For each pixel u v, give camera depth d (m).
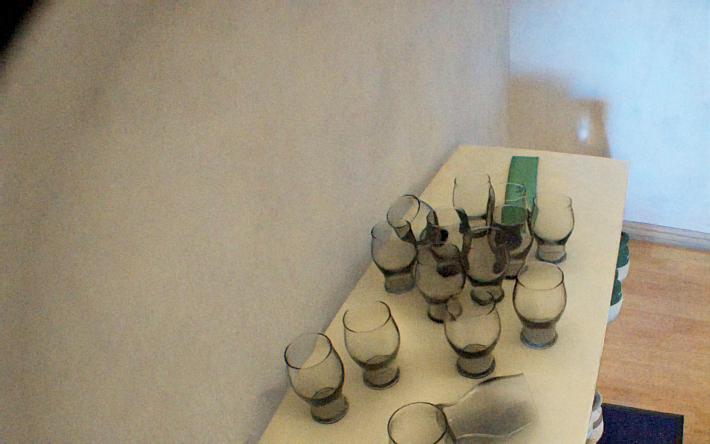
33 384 0.264
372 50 0.675
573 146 1.549
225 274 0.491
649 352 1.355
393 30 0.717
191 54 0.357
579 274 0.758
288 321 0.625
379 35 0.681
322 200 0.651
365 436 0.566
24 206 0.232
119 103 0.297
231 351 0.520
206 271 0.460
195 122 0.394
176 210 0.400
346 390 0.610
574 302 0.716
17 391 0.248
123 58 0.282
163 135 0.359
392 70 0.752
